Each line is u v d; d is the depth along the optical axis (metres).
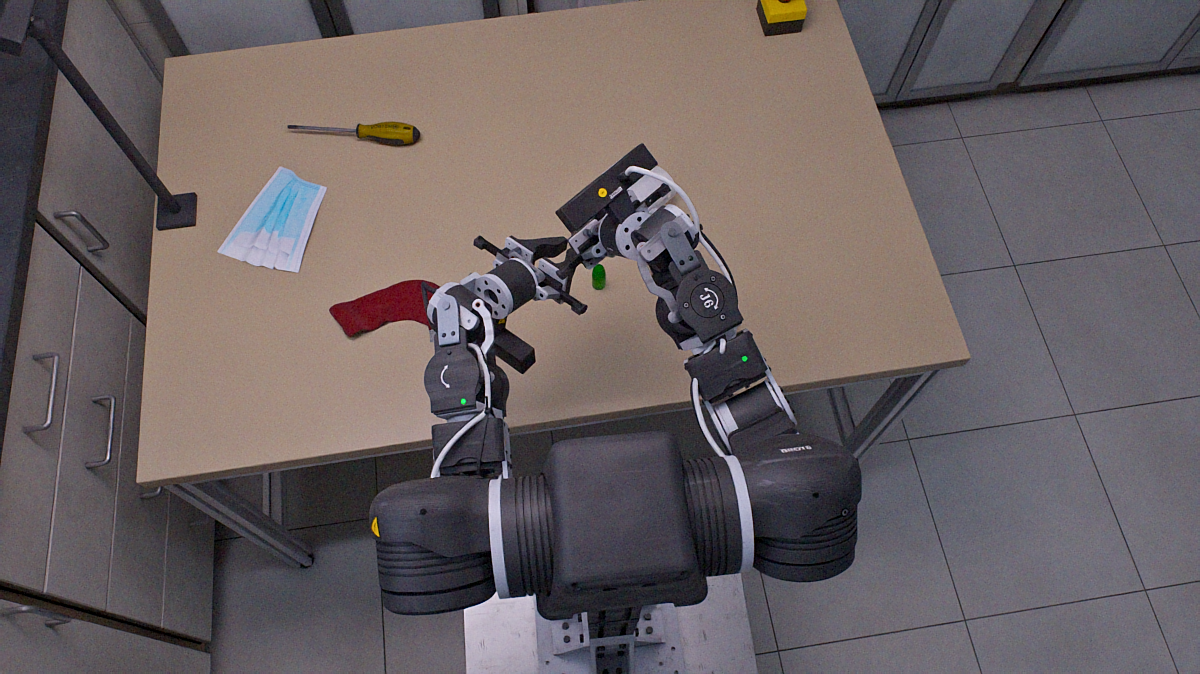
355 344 1.323
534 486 0.719
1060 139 2.364
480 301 0.982
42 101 1.313
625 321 1.339
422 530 0.686
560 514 0.679
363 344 1.323
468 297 0.997
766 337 1.327
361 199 1.435
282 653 1.805
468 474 0.975
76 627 1.252
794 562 0.712
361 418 1.273
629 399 1.285
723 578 1.407
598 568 0.658
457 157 1.471
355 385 1.295
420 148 1.479
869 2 1.983
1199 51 2.321
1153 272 2.187
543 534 0.695
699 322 0.917
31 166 1.261
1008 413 2.027
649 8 1.615
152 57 1.835
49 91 1.337
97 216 1.482
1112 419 2.020
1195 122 2.389
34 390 1.229
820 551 0.708
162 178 1.454
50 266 1.314
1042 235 2.234
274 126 1.500
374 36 1.587
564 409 1.278
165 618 1.531
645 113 1.510
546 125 1.499
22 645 1.124
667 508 0.677
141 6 1.715
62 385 1.304
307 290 1.363
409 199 1.435
